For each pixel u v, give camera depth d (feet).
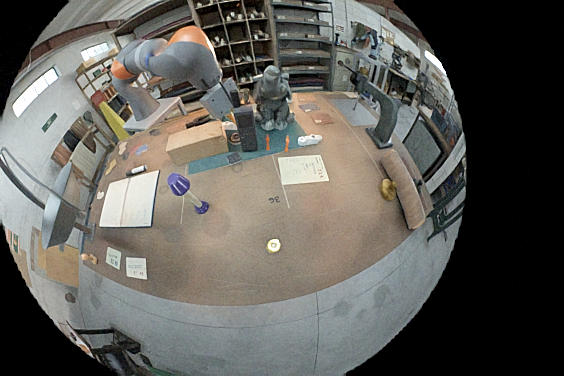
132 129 3.026
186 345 1.764
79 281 2.903
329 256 0.851
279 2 2.784
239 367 1.089
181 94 6.152
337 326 1.371
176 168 1.730
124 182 1.761
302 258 0.912
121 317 2.186
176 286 0.944
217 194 1.409
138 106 2.726
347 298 1.854
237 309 2.516
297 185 1.280
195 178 1.578
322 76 6.587
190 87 5.926
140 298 2.824
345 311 1.607
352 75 1.323
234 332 2.063
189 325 2.279
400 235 0.630
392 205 0.837
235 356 1.453
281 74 1.331
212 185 1.480
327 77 6.146
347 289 2.028
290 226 1.087
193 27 0.795
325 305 1.991
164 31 3.364
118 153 2.374
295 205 1.179
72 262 3.191
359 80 1.242
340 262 0.787
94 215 1.599
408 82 3.248
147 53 0.930
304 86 6.426
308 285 0.767
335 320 1.547
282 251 0.987
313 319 1.834
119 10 3.131
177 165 1.756
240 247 1.080
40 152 2.673
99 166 6.865
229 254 1.062
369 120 1.527
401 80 3.952
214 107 1.373
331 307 1.882
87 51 4.655
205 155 1.677
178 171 1.694
